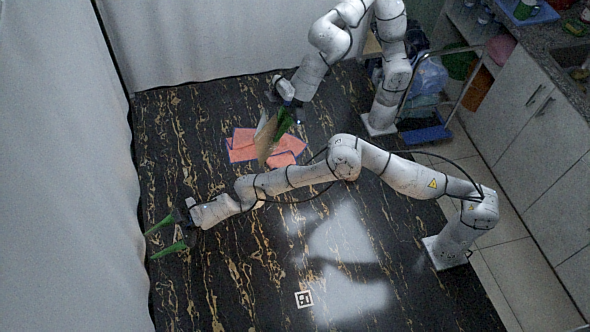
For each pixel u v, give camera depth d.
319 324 1.294
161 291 1.323
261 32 1.710
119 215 1.144
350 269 1.398
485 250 2.425
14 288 0.498
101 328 0.808
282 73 1.889
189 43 1.668
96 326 0.781
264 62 1.845
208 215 1.248
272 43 1.777
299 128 1.719
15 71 0.625
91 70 1.135
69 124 0.850
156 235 1.426
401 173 1.139
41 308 0.559
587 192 1.991
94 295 0.787
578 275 2.133
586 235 2.042
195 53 1.708
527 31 2.205
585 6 2.324
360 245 1.448
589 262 2.054
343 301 1.338
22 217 0.552
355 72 1.919
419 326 1.308
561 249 2.207
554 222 2.219
